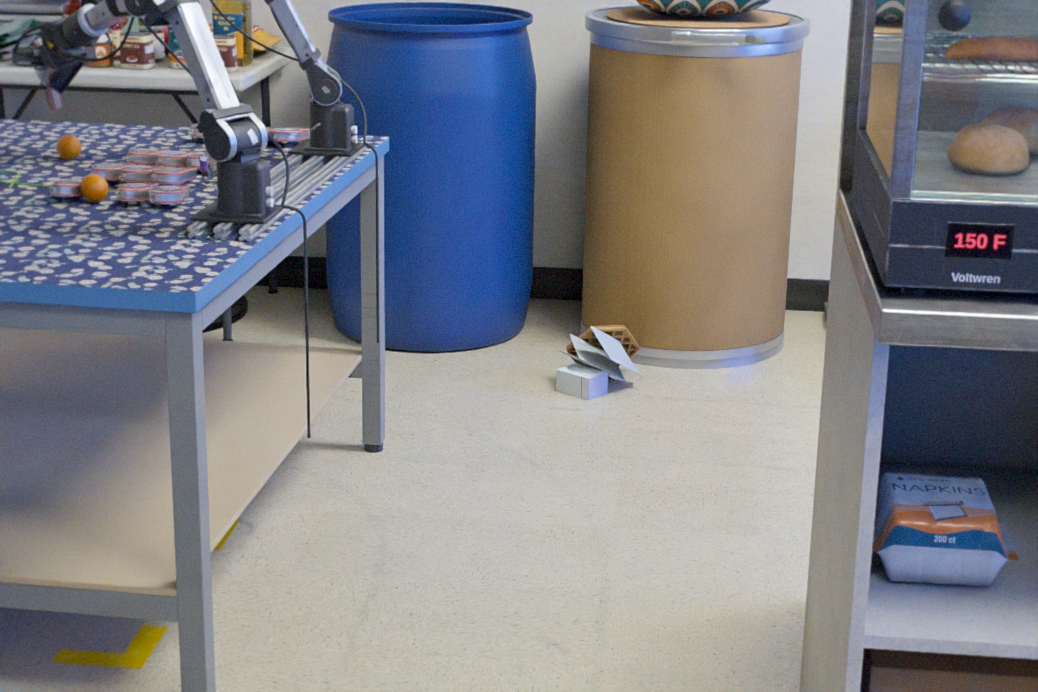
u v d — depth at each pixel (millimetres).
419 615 3159
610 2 4947
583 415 4223
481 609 3187
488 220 4597
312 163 3380
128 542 2877
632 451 3990
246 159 2900
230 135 2858
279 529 3523
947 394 2568
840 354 2340
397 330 4656
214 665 2782
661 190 4467
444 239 4563
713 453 3987
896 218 1891
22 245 2796
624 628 3123
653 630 3118
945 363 2555
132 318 2581
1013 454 2584
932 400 2573
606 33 4447
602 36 4493
